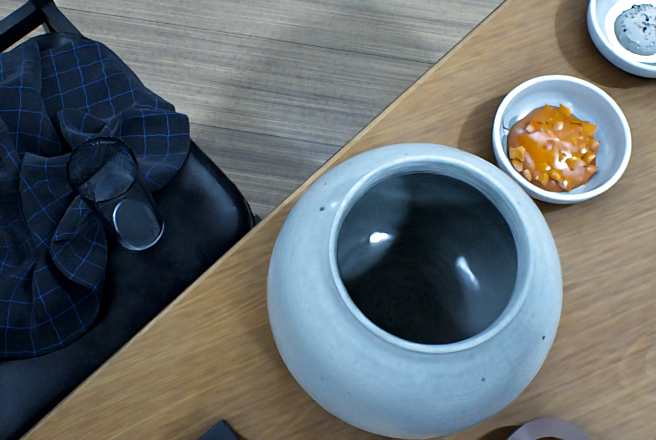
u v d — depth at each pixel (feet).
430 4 4.777
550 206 1.838
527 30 1.982
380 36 4.701
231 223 2.737
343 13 4.745
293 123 4.514
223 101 4.548
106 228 2.724
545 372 1.718
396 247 1.746
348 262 1.729
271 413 1.679
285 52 4.655
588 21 1.927
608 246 1.810
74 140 2.632
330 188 1.390
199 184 2.778
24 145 2.775
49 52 2.921
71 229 2.529
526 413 1.690
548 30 1.984
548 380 1.713
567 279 1.784
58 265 2.537
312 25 4.715
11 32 3.171
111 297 2.644
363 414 1.380
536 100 1.890
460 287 1.720
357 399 1.345
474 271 1.717
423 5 4.774
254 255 1.786
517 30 1.982
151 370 1.702
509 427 1.680
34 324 2.591
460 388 1.296
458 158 1.401
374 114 4.542
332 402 1.409
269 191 4.383
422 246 1.745
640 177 1.865
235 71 4.609
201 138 4.473
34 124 2.727
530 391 1.705
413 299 1.721
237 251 1.789
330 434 1.668
